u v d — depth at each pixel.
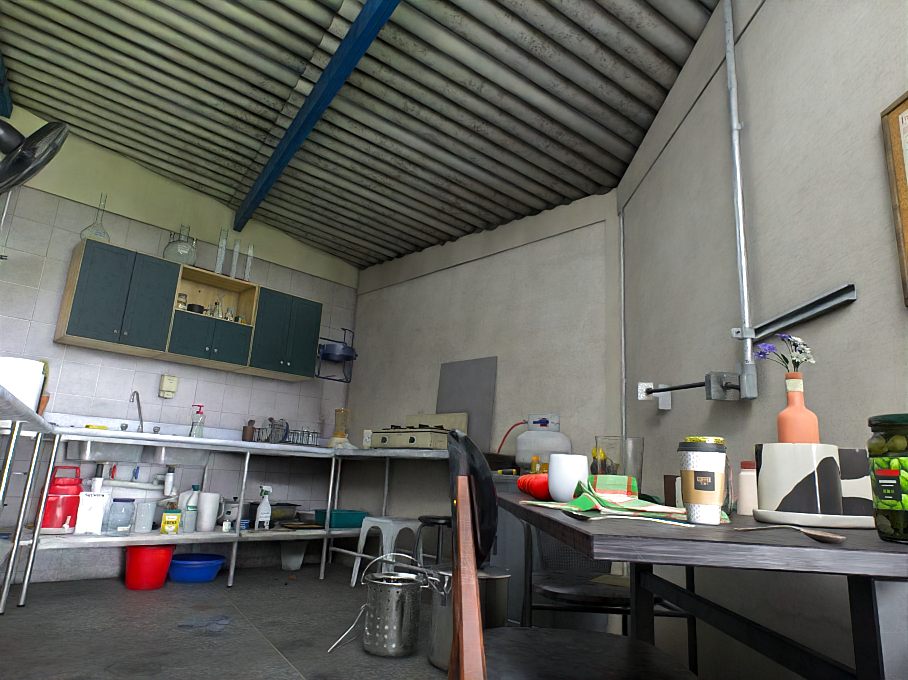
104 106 3.530
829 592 1.410
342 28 2.655
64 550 3.577
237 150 3.779
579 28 2.488
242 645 2.498
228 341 4.139
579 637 1.196
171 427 4.082
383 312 5.019
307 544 4.714
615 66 2.629
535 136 3.195
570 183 3.577
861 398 1.341
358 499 4.731
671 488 1.284
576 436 3.374
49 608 2.913
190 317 3.974
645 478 2.734
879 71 1.348
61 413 3.655
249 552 4.375
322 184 4.037
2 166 2.422
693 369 2.271
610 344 3.323
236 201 4.483
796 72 1.687
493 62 2.735
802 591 1.514
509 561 2.937
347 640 2.658
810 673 0.850
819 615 1.442
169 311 3.882
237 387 4.471
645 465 2.744
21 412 1.611
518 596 2.856
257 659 2.331
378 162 3.686
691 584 1.808
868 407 1.317
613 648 1.130
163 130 3.685
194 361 4.094
